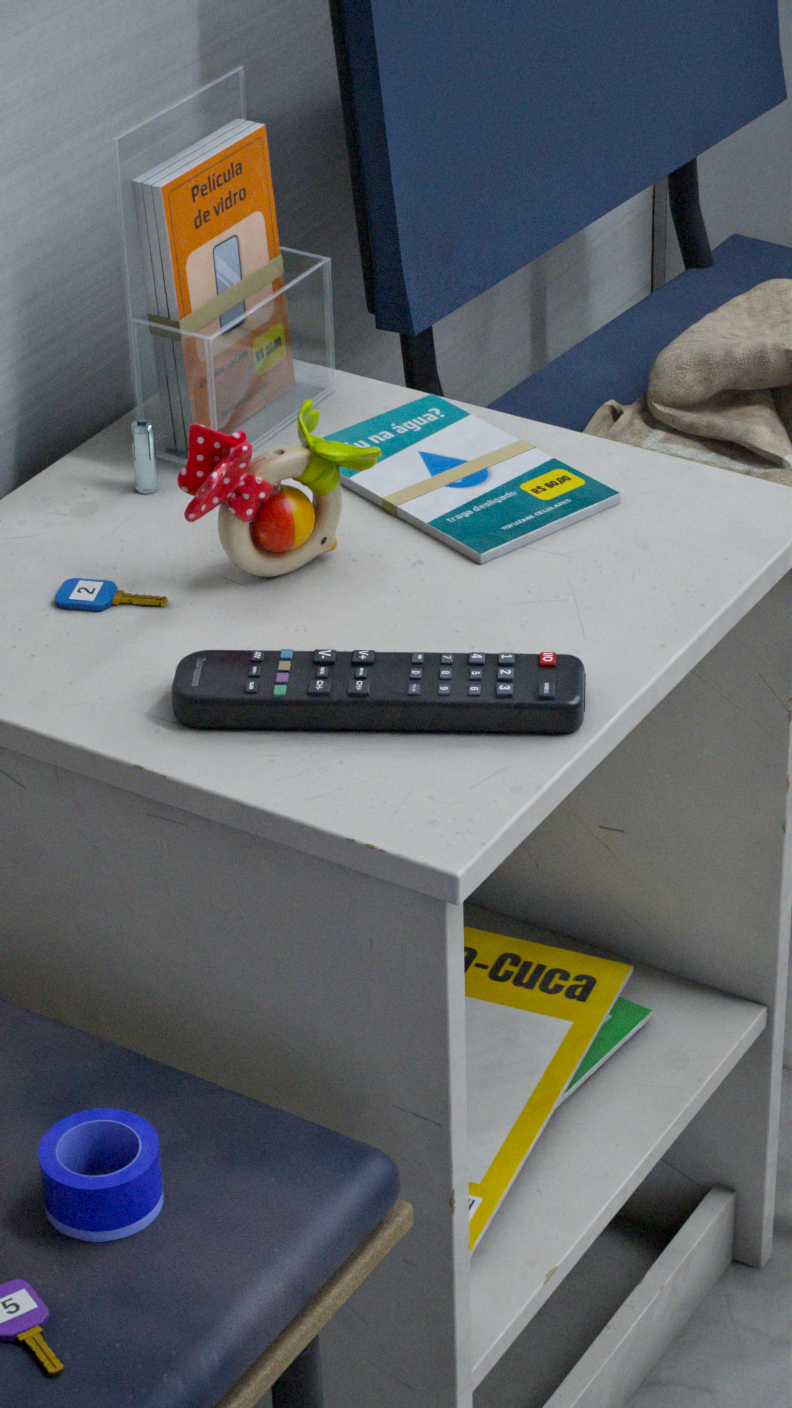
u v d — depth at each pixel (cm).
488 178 181.0
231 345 167.4
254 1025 147.0
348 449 153.0
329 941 141.0
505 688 142.4
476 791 139.0
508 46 179.5
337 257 194.7
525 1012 177.3
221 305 165.7
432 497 161.4
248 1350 126.1
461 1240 147.6
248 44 179.1
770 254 212.0
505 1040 175.1
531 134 183.6
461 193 179.1
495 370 218.3
